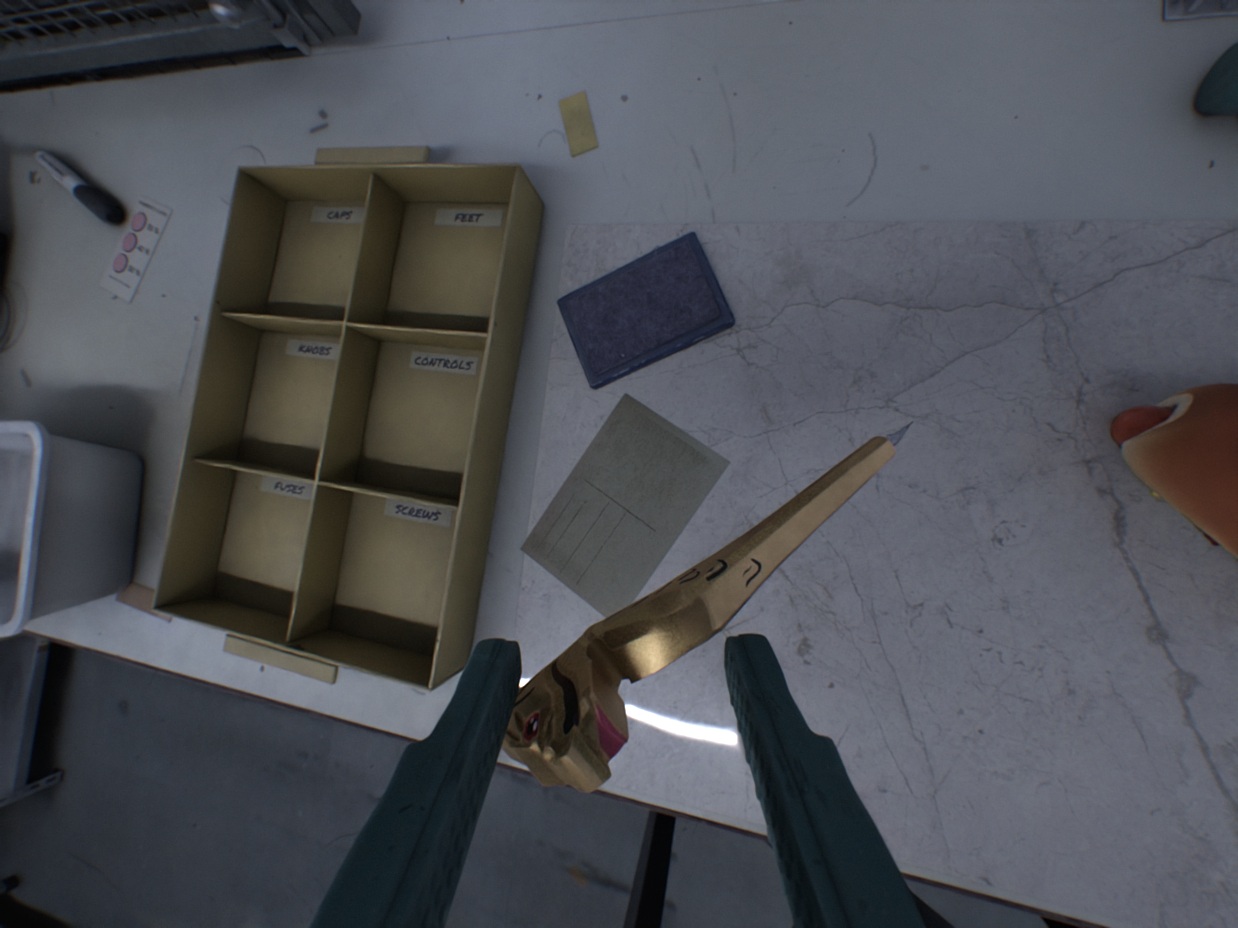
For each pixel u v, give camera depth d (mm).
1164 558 246
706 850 1122
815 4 310
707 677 292
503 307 305
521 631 321
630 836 1163
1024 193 275
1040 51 278
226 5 305
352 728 1357
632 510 309
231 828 1423
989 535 264
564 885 1190
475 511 307
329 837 1347
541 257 341
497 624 327
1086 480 256
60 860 1564
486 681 108
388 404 355
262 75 415
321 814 1358
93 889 1523
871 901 63
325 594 343
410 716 336
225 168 416
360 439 355
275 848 1384
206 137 424
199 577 366
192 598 363
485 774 97
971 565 265
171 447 405
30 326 458
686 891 1125
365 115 386
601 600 309
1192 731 238
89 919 1518
